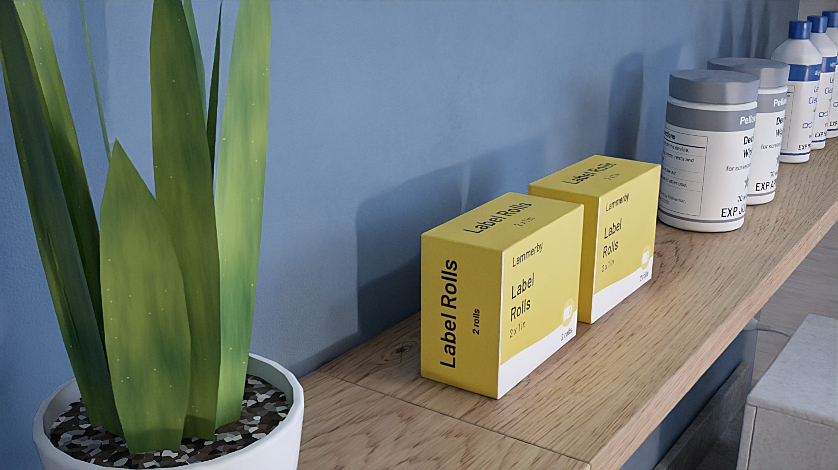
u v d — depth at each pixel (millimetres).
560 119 946
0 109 442
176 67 335
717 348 760
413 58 715
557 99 932
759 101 1041
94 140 490
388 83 695
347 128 665
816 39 1316
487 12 792
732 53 1391
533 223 659
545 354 693
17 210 460
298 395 424
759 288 845
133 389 380
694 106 951
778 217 1040
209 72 548
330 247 674
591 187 750
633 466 1363
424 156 753
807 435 1257
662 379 667
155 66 336
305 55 614
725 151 955
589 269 747
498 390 636
